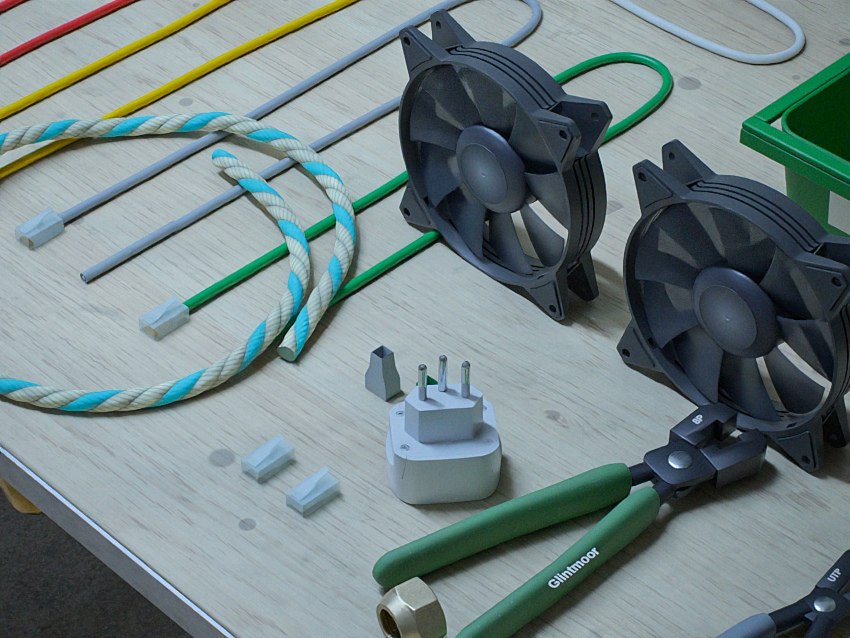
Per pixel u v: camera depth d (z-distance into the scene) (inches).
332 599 35.89
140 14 49.72
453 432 37.07
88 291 42.05
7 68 48.03
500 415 39.32
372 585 36.13
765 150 41.53
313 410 39.43
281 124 46.35
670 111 46.70
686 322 38.88
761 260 36.92
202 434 38.95
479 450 37.00
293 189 44.57
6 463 38.88
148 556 36.64
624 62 48.16
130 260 42.79
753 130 41.51
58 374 40.20
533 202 41.39
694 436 37.87
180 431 39.01
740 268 37.27
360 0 50.16
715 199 36.61
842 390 37.09
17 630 73.71
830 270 35.34
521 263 41.59
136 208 44.09
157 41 48.85
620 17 49.59
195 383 39.49
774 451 38.58
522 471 38.21
